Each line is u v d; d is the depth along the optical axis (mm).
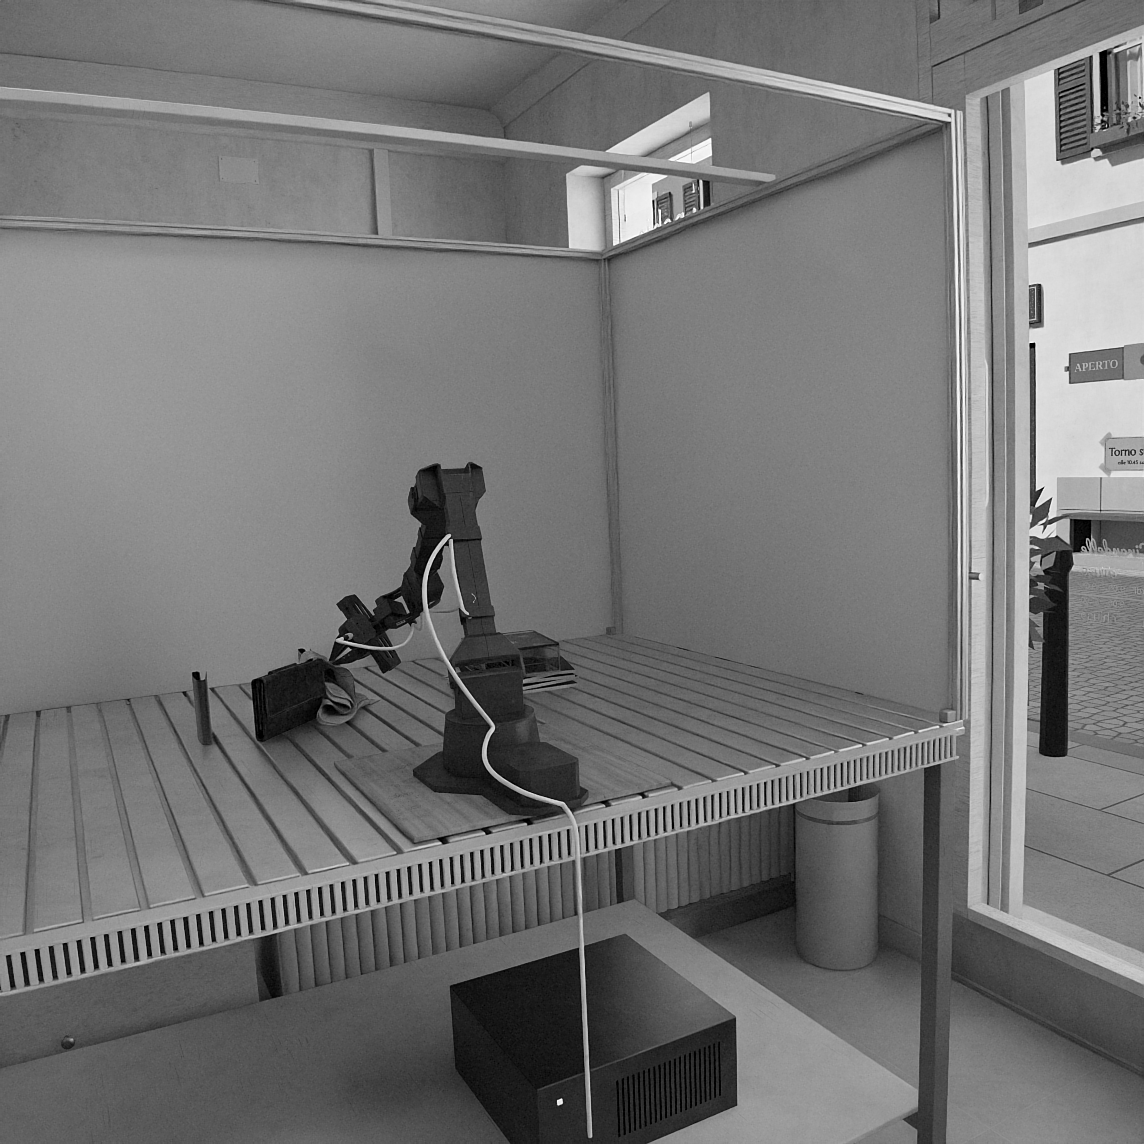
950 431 1499
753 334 1921
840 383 1724
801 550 1855
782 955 2637
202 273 1952
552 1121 1492
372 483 2153
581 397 2382
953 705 1546
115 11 3115
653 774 1321
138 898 1006
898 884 2614
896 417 1618
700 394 2093
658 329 2209
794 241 1792
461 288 2215
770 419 1900
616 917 2413
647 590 2350
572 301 2350
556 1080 1496
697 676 1945
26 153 3439
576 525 2402
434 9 1053
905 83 2345
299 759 1487
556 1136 1498
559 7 3289
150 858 1111
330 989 2117
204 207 3748
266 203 3858
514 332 2285
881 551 1675
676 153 3478
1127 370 1893
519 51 3640
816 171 1696
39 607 1858
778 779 1334
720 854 2775
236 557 2028
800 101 2668
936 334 1528
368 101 3988
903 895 2601
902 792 2575
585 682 1935
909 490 1608
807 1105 1661
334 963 2249
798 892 2613
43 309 1821
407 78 3846
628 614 2438
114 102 1287
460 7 3254
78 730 1707
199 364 1963
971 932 2404
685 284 2103
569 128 3788
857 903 2522
